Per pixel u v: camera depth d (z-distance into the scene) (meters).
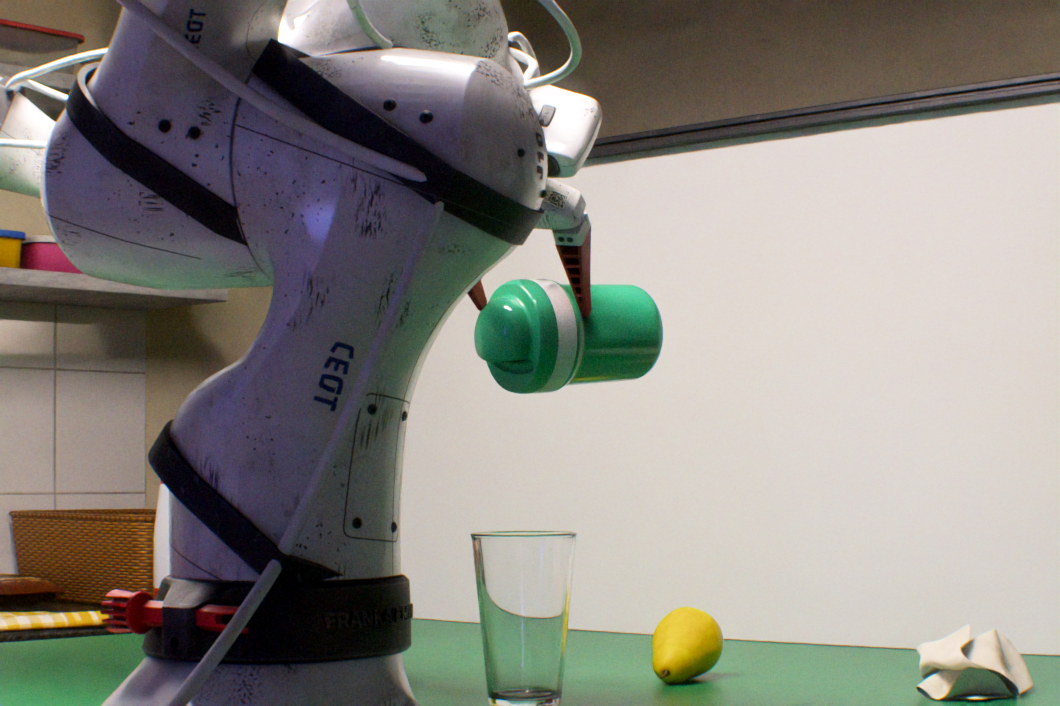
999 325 1.826
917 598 1.873
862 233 1.940
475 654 1.902
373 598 0.806
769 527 2.002
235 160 0.806
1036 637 1.779
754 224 2.034
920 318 1.888
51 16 2.860
